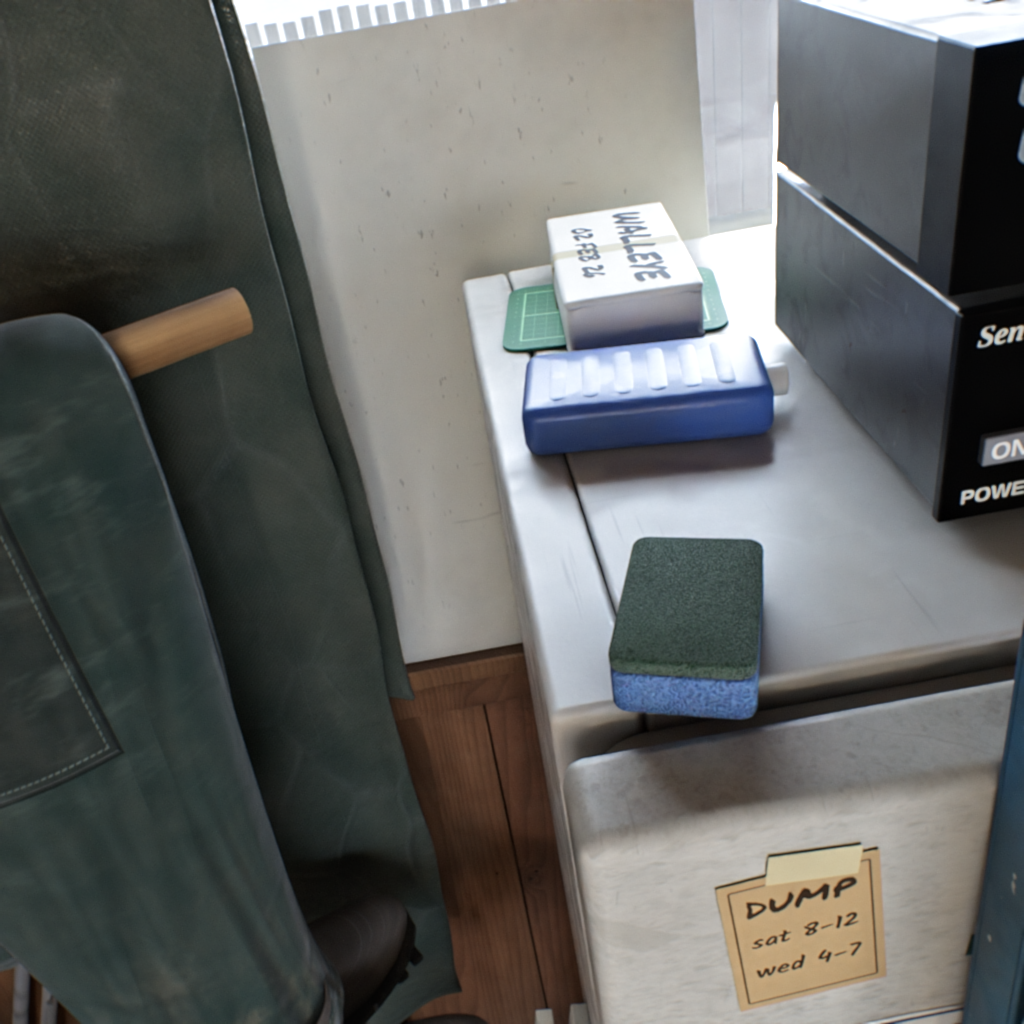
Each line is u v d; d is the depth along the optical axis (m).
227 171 0.761
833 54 0.544
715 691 0.434
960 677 0.468
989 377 0.478
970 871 0.431
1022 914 0.391
